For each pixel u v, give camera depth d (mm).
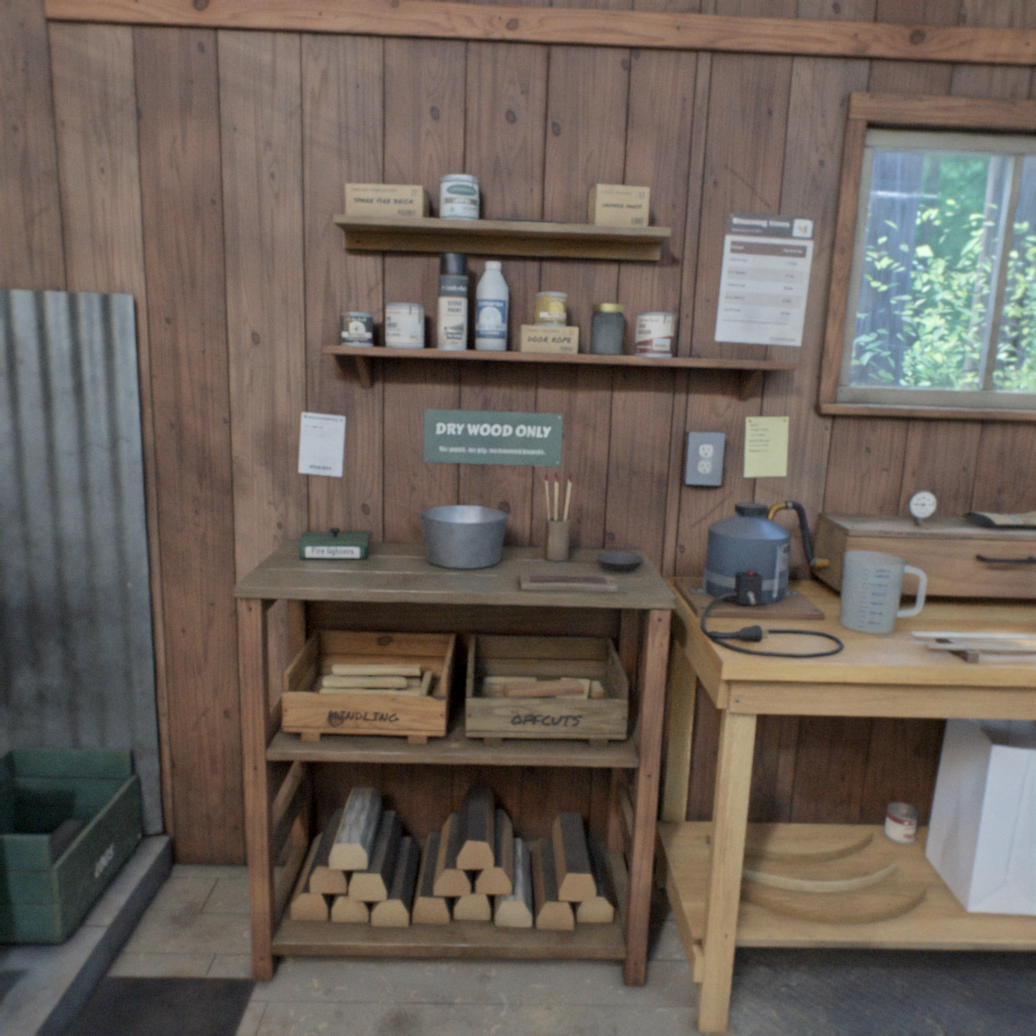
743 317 2007
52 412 1975
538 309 1899
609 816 2206
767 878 1940
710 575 1894
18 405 1970
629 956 1867
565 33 1859
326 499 2072
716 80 1903
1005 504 2116
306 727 1792
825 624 1786
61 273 1952
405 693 1853
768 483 2091
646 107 1911
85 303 1931
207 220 1937
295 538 2089
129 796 2097
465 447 2052
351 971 1900
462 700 2034
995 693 1606
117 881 2030
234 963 1911
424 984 1869
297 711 1784
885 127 1963
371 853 1944
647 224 1961
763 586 1837
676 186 1946
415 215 1833
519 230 1825
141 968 1886
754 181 1948
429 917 1915
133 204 1926
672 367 2028
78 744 2141
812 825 2198
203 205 1930
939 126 1942
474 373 2020
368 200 1829
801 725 2222
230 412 2026
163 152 1905
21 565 2061
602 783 2241
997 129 1950
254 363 2003
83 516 2039
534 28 1856
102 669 2103
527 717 1796
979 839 1840
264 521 2079
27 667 2111
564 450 2062
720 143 1930
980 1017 1831
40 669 2100
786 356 2030
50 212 1925
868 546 1862
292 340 1994
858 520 1955
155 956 1924
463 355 1874
